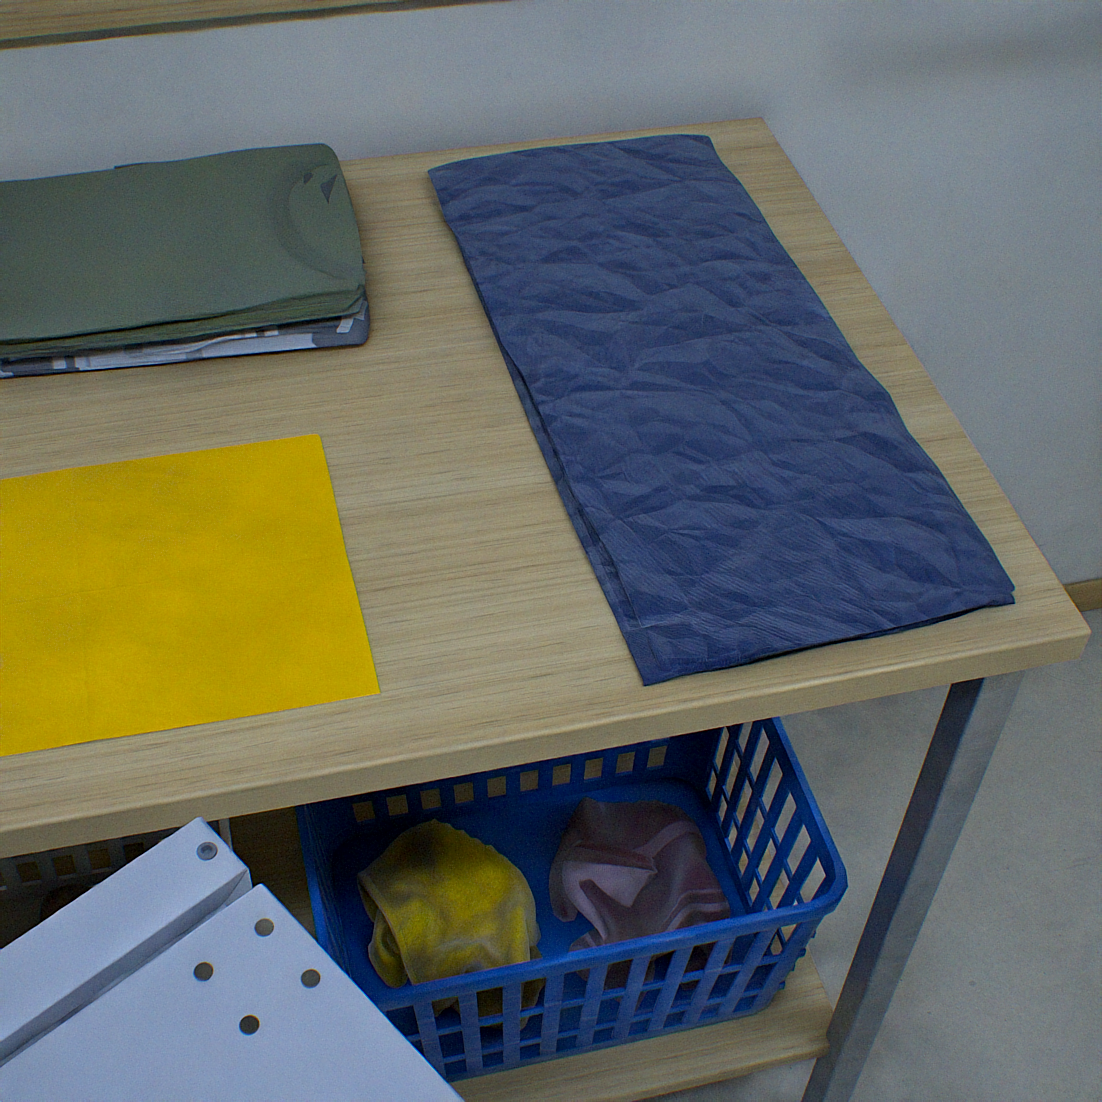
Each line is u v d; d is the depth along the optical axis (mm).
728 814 1483
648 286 1133
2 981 687
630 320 1107
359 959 1413
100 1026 674
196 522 964
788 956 1297
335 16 1183
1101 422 1760
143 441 1015
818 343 1096
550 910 1456
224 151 1242
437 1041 1254
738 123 1315
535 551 958
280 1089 657
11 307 1031
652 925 1392
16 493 977
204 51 1177
